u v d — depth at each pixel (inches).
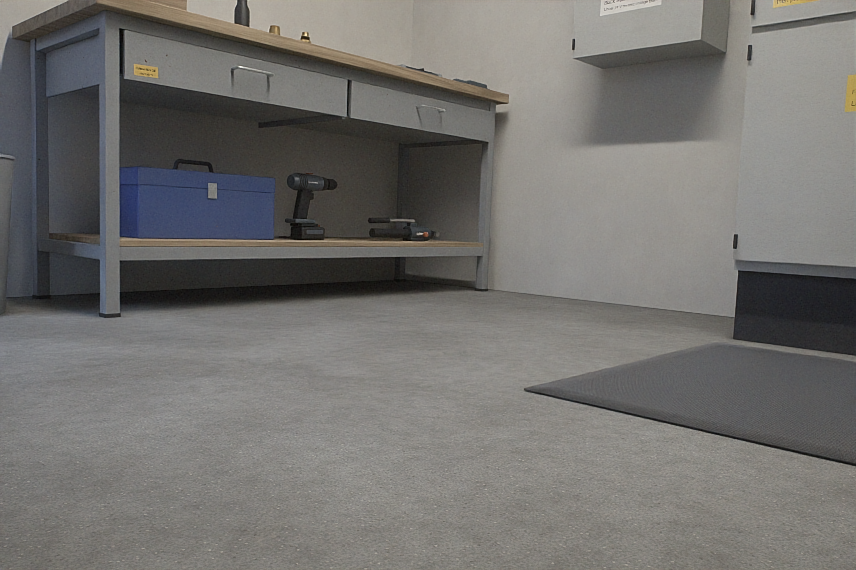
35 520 27.33
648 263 111.49
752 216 77.27
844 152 71.07
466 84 117.33
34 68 90.93
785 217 75.02
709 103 104.10
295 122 109.51
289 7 122.24
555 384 53.46
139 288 107.41
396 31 140.64
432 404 47.03
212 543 25.98
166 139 108.43
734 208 102.29
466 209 136.01
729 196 102.69
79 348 61.46
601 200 116.58
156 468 33.37
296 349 64.81
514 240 128.70
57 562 24.15
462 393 50.39
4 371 51.83
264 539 26.46
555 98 121.72
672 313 104.61
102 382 49.63
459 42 135.55
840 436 42.35
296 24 123.58
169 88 86.04
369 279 141.22
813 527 29.44
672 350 72.01
